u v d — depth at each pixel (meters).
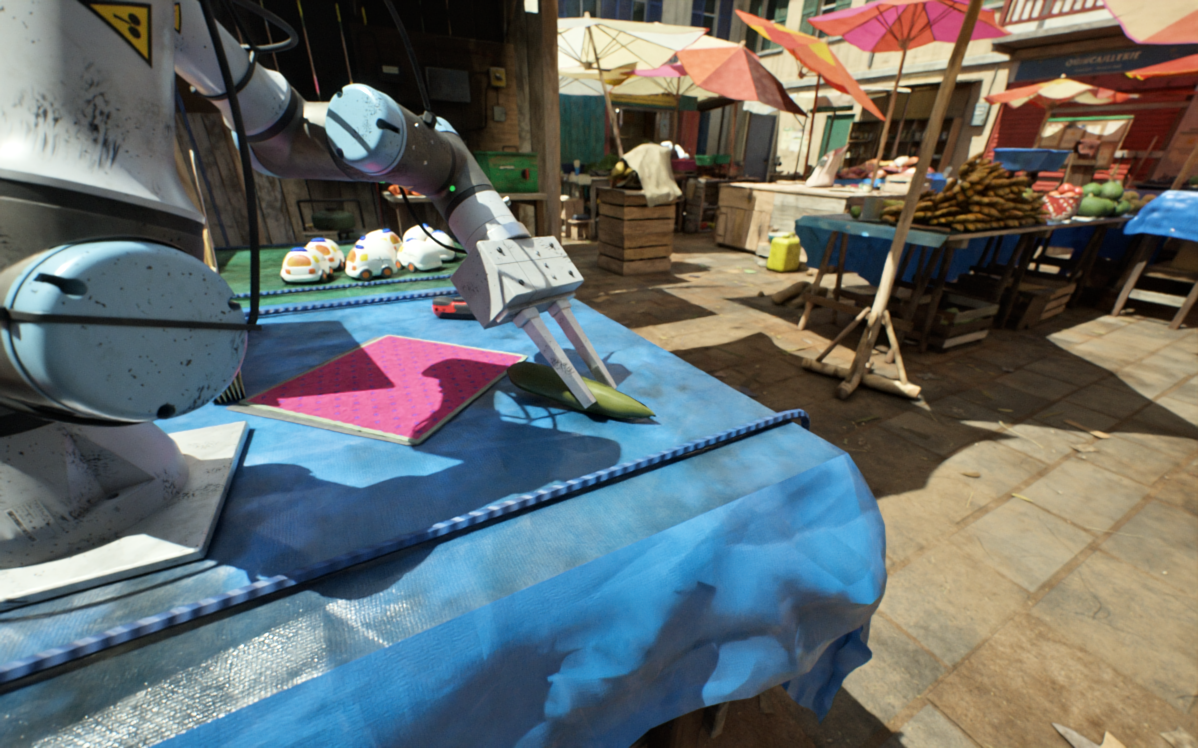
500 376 0.564
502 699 0.297
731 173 7.256
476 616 0.279
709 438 0.435
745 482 0.396
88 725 0.219
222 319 0.253
